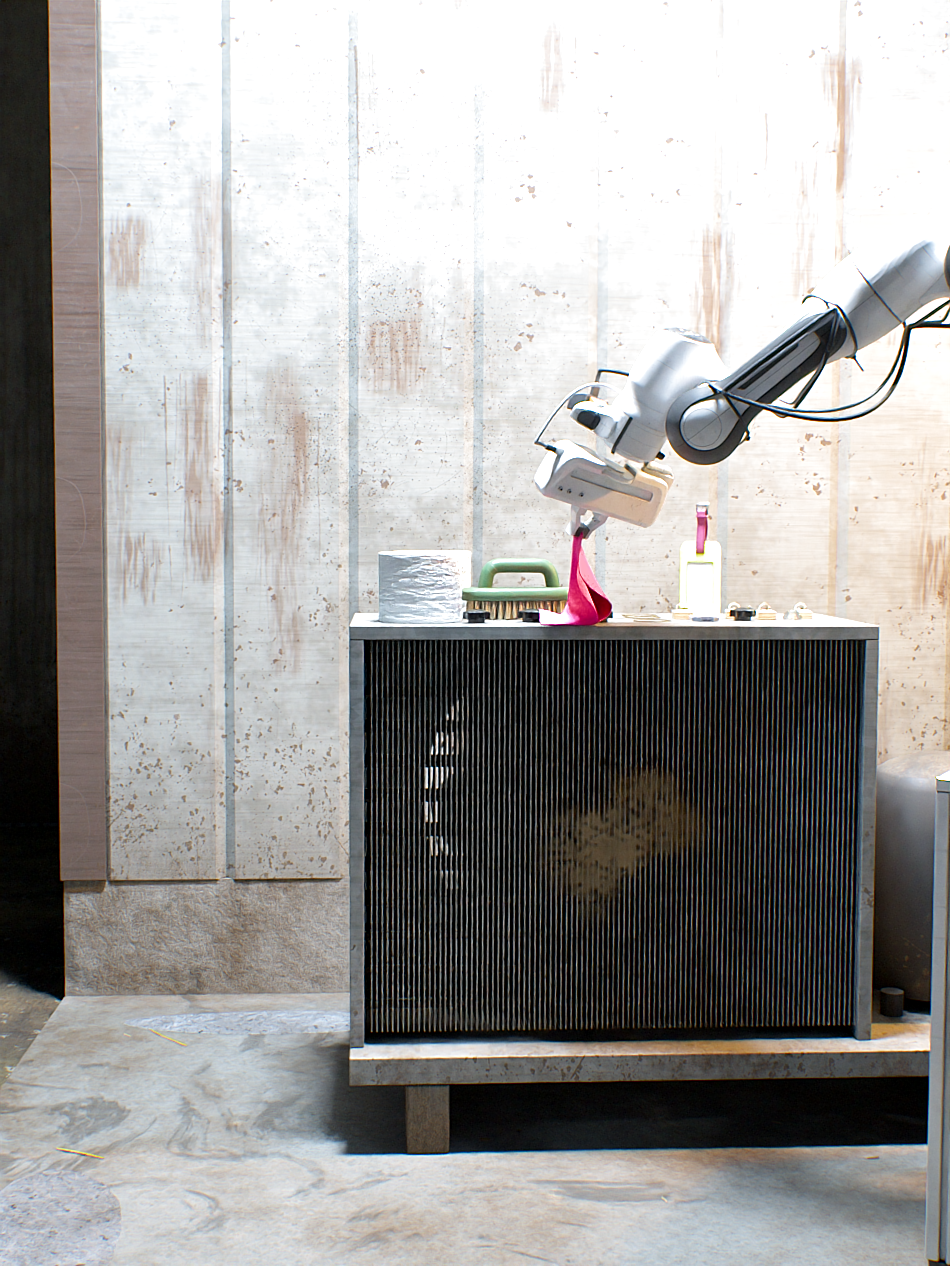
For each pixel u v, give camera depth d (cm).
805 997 220.6
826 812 217.9
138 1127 221.6
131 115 273.7
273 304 277.4
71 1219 191.2
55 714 448.5
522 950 218.8
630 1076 213.2
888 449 285.4
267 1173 205.9
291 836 283.8
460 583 219.5
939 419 285.5
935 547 287.1
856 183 281.8
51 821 450.5
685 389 202.5
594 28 277.7
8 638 446.3
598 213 280.4
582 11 277.0
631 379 204.3
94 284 274.8
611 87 278.1
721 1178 204.9
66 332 275.0
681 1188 201.8
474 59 277.3
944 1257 177.7
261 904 284.7
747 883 218.2
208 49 273.8
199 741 281.7
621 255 280.2
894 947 231.7
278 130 275.4
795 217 281.6
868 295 189.9
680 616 227.8
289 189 276.2
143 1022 268.2
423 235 278.0
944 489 286.5
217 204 276.1
